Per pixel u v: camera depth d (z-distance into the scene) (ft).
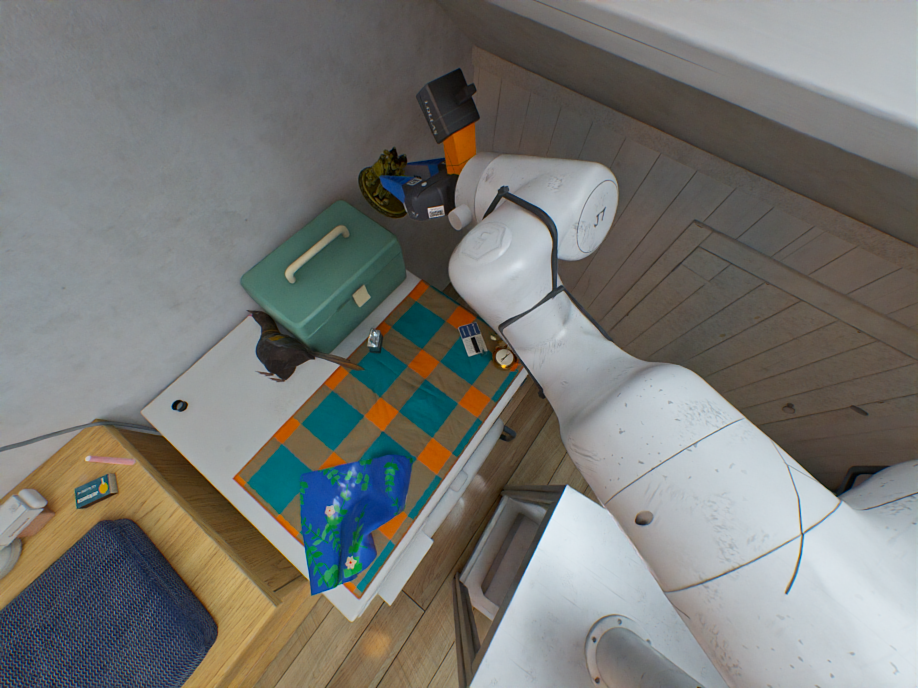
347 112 2.273
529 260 0.747
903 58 0.453
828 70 0.485
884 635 0.336
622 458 0.517
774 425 4.080
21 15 1.087
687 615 0.459
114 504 1.875
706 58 0.559
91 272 1.628
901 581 0.359
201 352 2.427
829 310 2.746
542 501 2.635
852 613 0.349
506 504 4.114
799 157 1.770
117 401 2.117
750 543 0.405
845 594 0.357
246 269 2.334
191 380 2.257
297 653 3.905
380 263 2.183
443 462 2.096
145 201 1.641
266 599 1.728
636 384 0.548
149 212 1.680
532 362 1.025
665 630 1.944
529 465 4.766
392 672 3.862
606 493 0.552
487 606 3.716
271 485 2.021
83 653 1.492
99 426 2.034
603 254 3.777
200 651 1.529
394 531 1.944
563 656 1.886
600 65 1.939
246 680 3.607
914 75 0.453
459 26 2.607
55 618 1.541
